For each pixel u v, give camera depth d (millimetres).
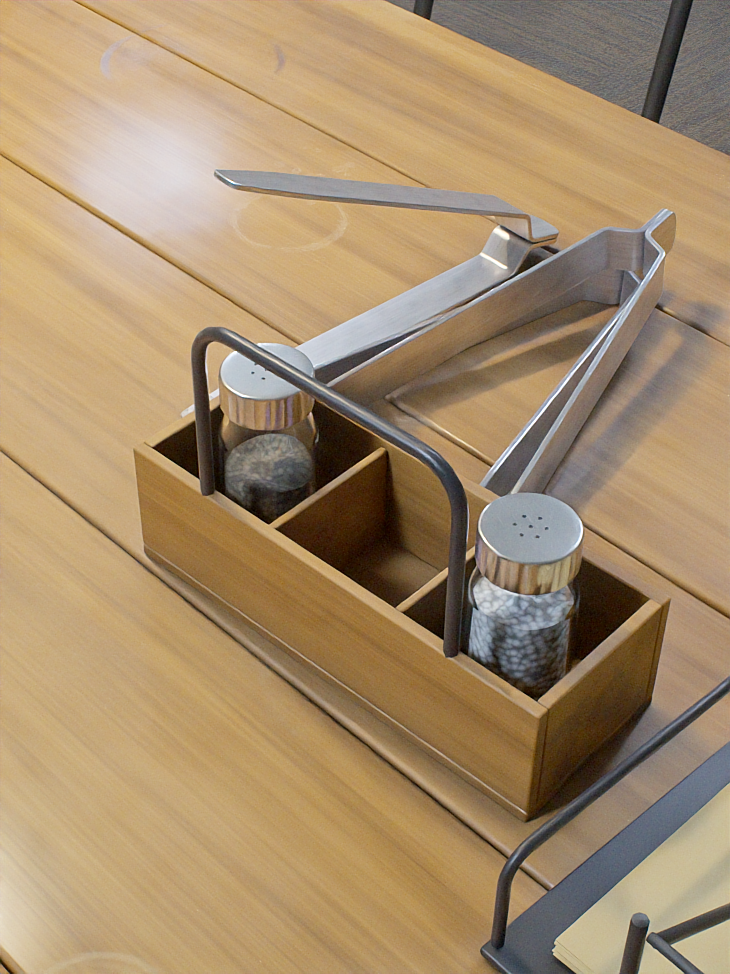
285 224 922
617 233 827
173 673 665
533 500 598
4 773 625
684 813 607
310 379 570
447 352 806
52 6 1130
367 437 691
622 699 626
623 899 571
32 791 619
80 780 623
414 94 1039
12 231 913
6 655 672
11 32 1099
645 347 837
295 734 642
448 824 610
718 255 903
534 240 877
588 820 612
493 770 607
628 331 792
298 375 572
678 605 697
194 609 693
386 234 915
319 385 568
